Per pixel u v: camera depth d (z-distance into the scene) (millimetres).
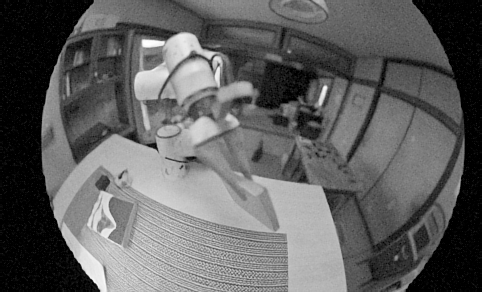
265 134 3003
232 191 292
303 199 558
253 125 3314
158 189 437
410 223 423
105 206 229
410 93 731
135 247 203
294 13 702
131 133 951
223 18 1863
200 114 187
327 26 1287
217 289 192
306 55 2145
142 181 436
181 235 316
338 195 1682
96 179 301
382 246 656
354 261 728
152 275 153
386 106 1257
